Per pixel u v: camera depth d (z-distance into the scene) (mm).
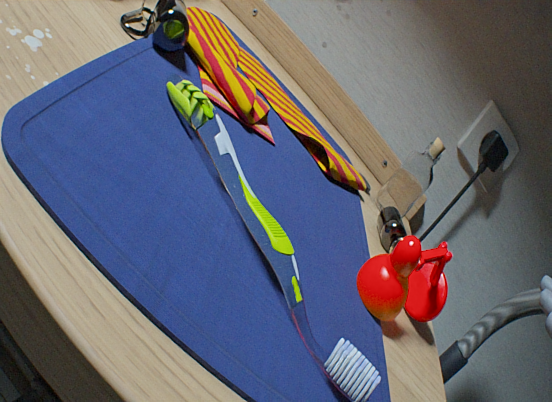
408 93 498
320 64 494
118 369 101
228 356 135
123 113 172
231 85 264
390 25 474
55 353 101
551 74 430
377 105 513
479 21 440
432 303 293
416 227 554
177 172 179
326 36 497
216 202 190
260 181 240
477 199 520
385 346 241
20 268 93
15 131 111
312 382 160
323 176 340
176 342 123
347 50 498
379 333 238
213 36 342
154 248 139
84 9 205
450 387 635
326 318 201
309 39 503
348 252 280
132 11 243
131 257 127
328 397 161
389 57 488
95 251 116
